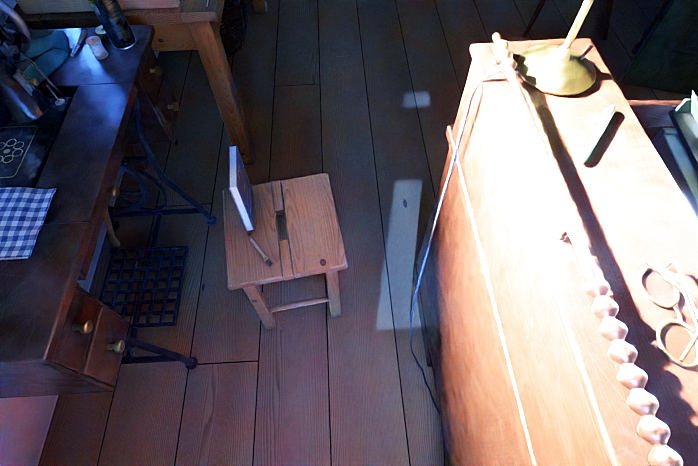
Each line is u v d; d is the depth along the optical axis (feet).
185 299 5.059
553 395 1.738
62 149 3.044
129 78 3.451
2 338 2.303
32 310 2.388
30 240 2.619
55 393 3.009
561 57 2.235
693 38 6.066
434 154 6.210
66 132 3.135
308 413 4.358
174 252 5.064
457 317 3.256
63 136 3.113
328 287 4.162
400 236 5.473
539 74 2.252
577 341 1.548
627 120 2.139
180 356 4.365
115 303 4.726
